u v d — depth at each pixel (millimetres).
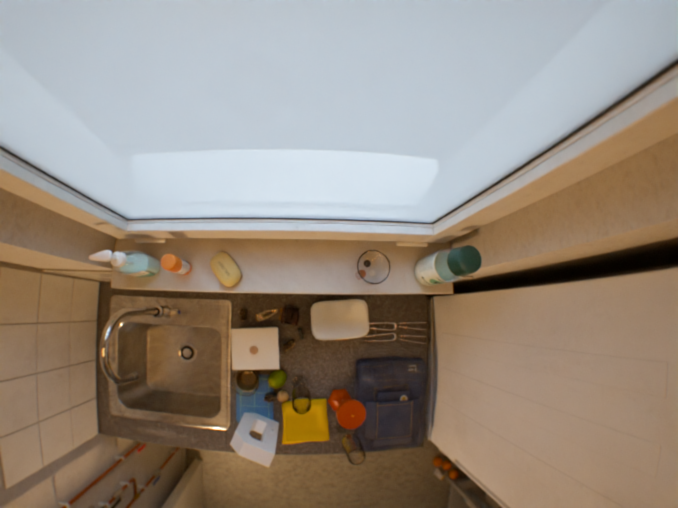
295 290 637
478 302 685
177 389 1087
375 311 953
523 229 413
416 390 862
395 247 659
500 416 547
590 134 192
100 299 932
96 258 469
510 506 443
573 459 328
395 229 552
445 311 861
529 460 428
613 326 303
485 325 648
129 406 887
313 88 206
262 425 839
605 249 320
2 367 497
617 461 248
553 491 348
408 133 261
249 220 547
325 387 909
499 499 483
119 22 130
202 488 1599
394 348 935
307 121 250
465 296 749
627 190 221
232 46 162
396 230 551
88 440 793
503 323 579
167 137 268
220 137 274
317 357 924
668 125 130
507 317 566
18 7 97
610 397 289
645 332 248
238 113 237
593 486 274
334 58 174
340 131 265
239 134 271
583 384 344
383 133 264
